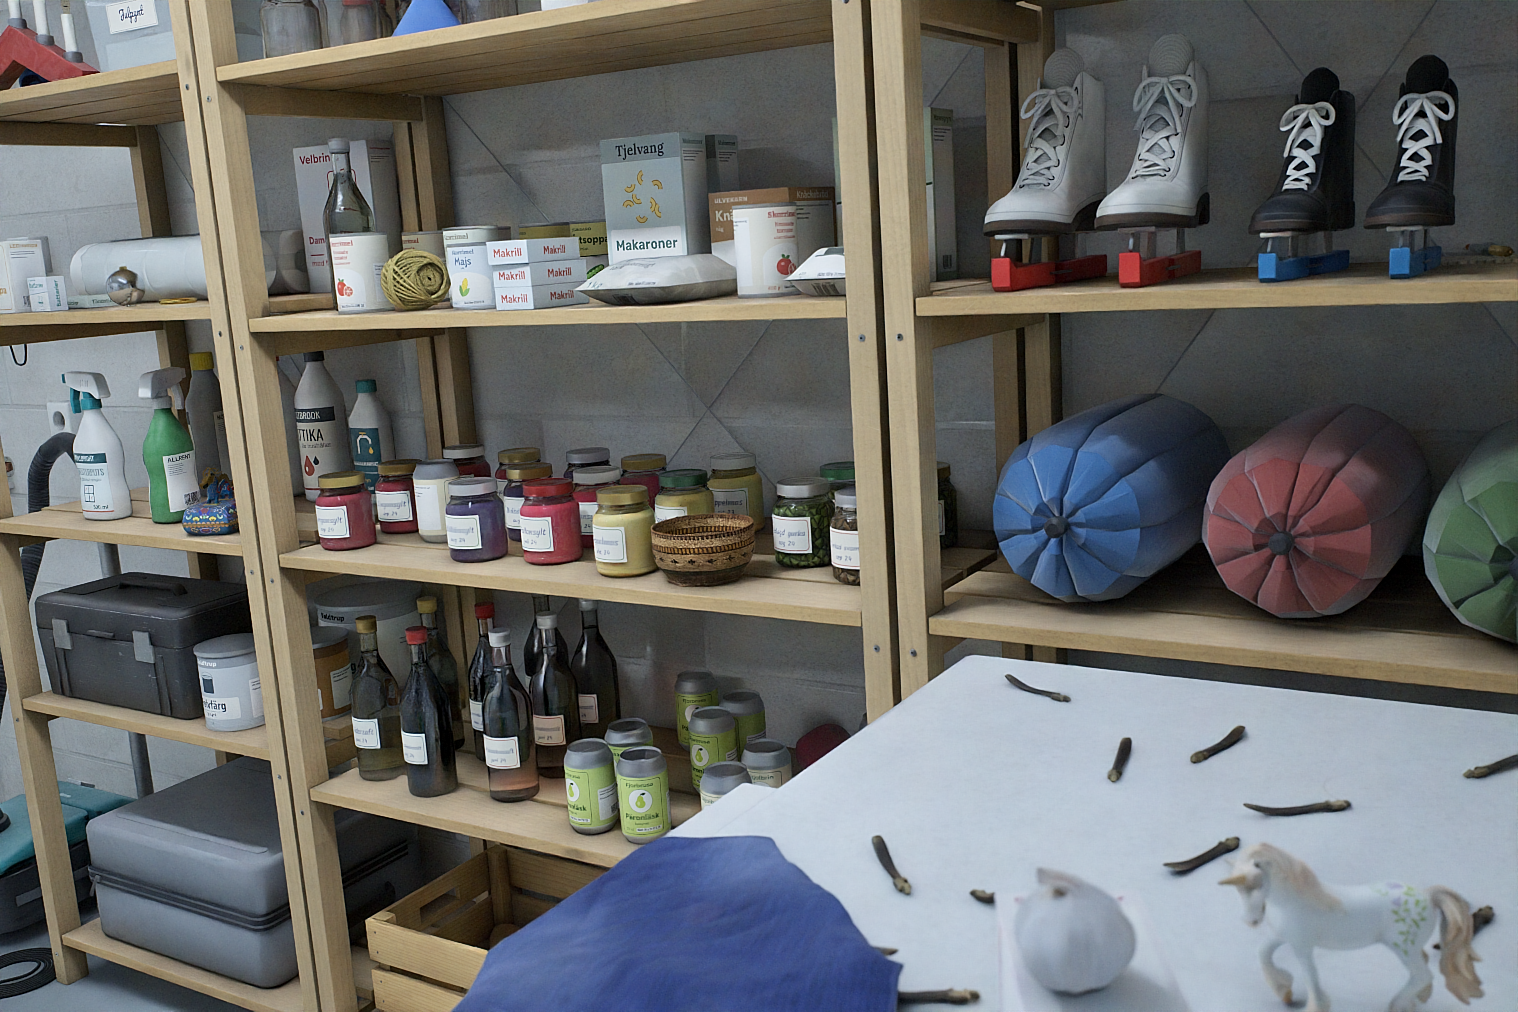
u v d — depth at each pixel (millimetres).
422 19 1817
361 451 2353
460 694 2461
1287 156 1398
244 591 2407
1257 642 1362
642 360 2192
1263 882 718
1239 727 1147
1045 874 600
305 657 2106
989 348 1891
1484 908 842
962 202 1871
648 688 2314
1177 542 1506
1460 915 720
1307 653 1320
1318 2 1604
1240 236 1697
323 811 2149
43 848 2544
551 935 888
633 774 1828
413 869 2585
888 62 1415
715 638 2223
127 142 2621
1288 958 810
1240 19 1650
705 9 1569
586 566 1857
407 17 1827
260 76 1901
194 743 2250
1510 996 758
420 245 2158
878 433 1502
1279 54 1636
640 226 1903
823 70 1938
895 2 1399
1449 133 1333
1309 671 1319
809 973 797
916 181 1445
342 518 2037
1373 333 1642
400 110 2222
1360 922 723
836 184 1842
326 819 2155
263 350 2015
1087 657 1904
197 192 1988
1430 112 1318
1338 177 1401
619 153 1899
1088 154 1560
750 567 1796
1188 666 1834
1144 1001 590
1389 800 1013
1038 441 1497
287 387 2470
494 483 1925
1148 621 1453
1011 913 675
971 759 1138
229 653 2222
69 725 3229
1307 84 1407
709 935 870
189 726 2286
